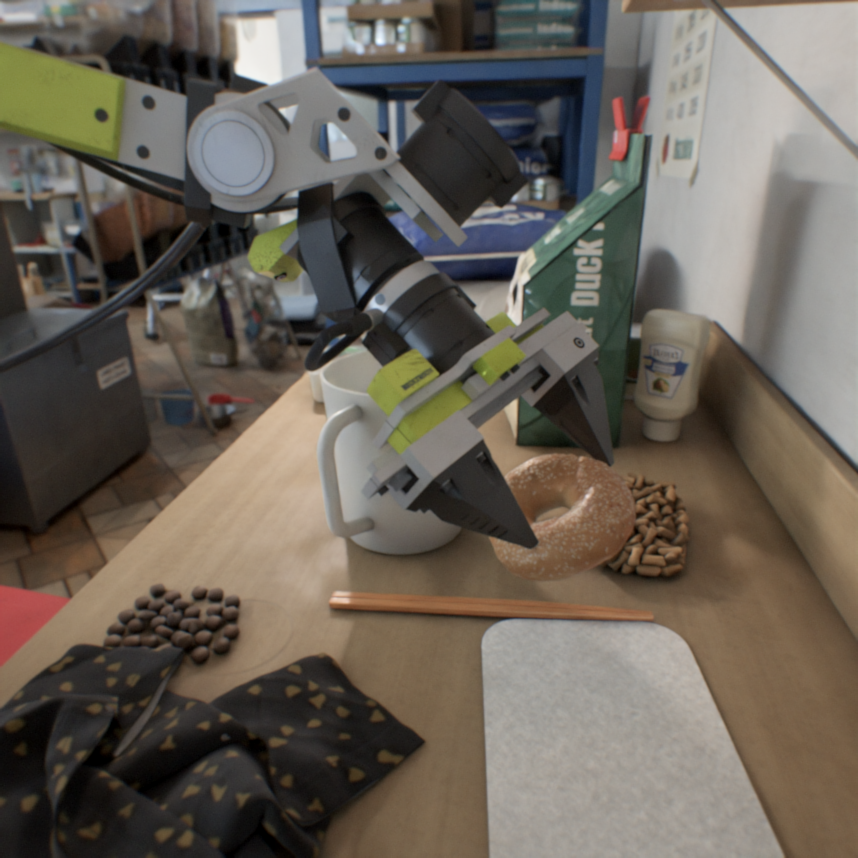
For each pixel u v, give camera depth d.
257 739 0.392
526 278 0.718
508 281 1.214
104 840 0.323
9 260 2.604
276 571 0.554
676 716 0.404
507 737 0.392
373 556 0.572
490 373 0.364
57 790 0.327
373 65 1.770
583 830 0.338
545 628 0.480
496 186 0.388
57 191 5.592
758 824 0.340
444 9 1.990
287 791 0.345
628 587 0.527
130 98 0.336
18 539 2.219
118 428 2.609
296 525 0.621
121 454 2.637
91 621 0.499
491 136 0.359
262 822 0.321
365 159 0.351
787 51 0.729
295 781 0.352
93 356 2.440
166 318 5.105
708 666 0.446
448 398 0.366
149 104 0.338
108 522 2.311
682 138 1.248
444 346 0.370
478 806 0.354
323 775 0.359
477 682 0.436
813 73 0.655
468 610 0.493
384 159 0.352
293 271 0.429
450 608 0.495
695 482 0.687
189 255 3.023
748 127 0.854
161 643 0.475
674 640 0.466
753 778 0.367
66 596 1.930
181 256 0.502
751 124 0.843
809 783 0.364
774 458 0.636
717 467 0.718
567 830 0.338
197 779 0.346
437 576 0.544
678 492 0.668
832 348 0.583
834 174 0.597
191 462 2.745
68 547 2.169
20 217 5.598
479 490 0.343
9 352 2.091
